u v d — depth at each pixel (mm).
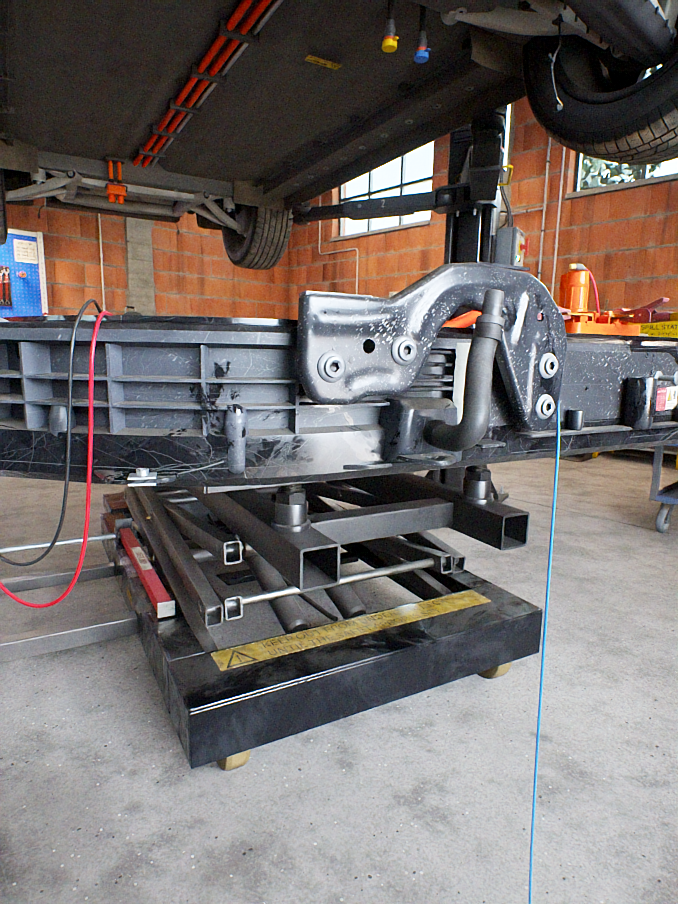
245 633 1741
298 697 1148
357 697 1222
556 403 624
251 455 503
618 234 4870
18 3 1719
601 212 4950
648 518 3060
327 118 2493
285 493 1081
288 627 1491
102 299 6386
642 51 1431
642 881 944
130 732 1285
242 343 485
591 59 1691
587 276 811
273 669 1171
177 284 6978
